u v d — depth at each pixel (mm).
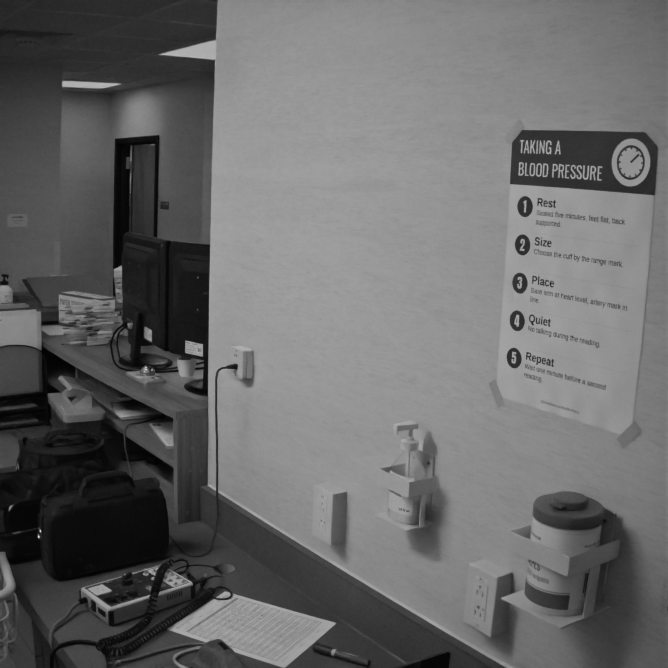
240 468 2209
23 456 2390
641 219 1201
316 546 1952
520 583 1447
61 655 1679
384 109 1646
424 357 1610
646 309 1209
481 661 1500
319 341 1881
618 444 1265
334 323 1832
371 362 1740
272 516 2098
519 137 1376
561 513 1235
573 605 1248
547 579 1250
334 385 1848
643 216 1198
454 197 1513
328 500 1832
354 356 1784
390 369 1693
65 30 4644
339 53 1746
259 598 1935
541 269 1364
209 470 2351
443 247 1546
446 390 1568
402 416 1674
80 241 8467
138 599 1809
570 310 1322
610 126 1230
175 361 2889
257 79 2008
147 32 4760
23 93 5984
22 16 4172
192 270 2487
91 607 1802
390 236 1663
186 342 2567
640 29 1167
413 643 1653
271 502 2097
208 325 2484
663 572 1208
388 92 1632
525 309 1398
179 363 2665
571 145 1292
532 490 1414
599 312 1277
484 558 1515
